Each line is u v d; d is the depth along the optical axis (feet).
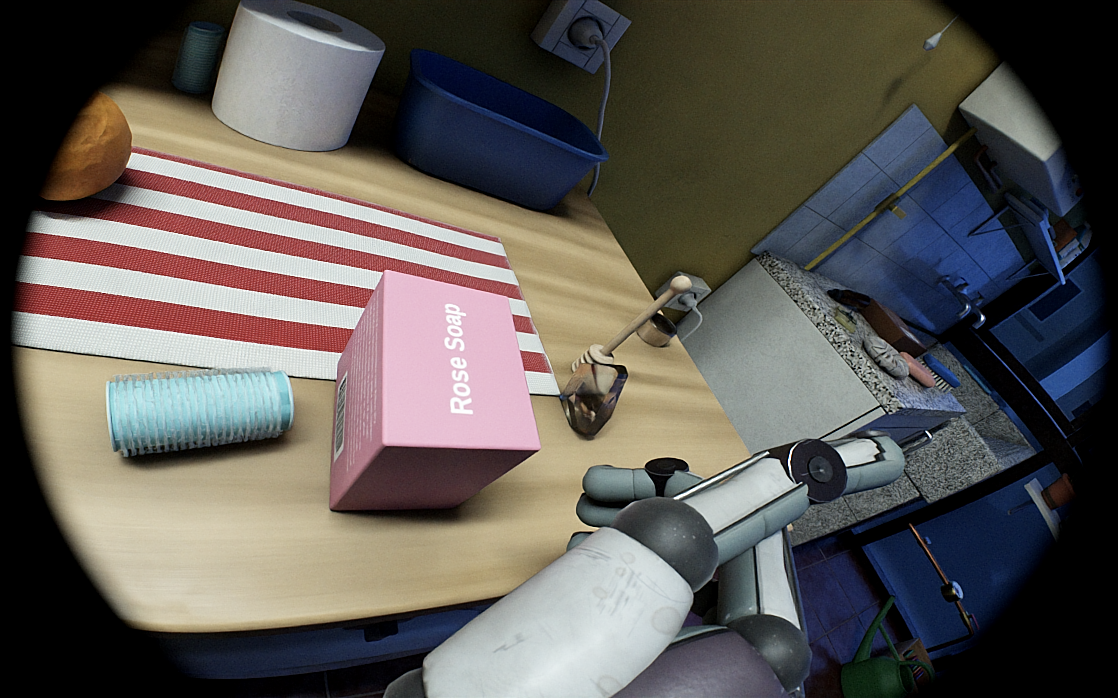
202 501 0.530
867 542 6.056
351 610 0.532
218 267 0.778
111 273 0.655
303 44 0.952
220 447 0.587
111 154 0.651
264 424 0.578
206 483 0.547
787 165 2.674
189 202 0.843
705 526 0.288
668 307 3.634
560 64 1.875
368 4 1.497
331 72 1.037
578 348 1.176
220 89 1.045
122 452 0.513
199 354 0.654
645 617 0.235
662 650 0.233
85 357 0.559
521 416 0.557
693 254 3.162
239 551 0.514
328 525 0.593
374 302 0.609
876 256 3.736
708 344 3.552
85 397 0.527
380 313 0.566
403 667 2.734
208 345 0.671
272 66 0.977
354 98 1.161
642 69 1.977
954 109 2.560
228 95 1.037
